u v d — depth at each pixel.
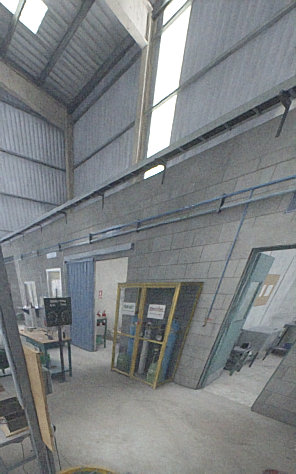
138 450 2.413
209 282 2.964
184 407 3.256
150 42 5.536
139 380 4.058
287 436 2.624
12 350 0.814
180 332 3.465
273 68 4.272
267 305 4.870
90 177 8.694
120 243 3.897
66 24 5.810
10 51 6.576
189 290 2.948
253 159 2.205
